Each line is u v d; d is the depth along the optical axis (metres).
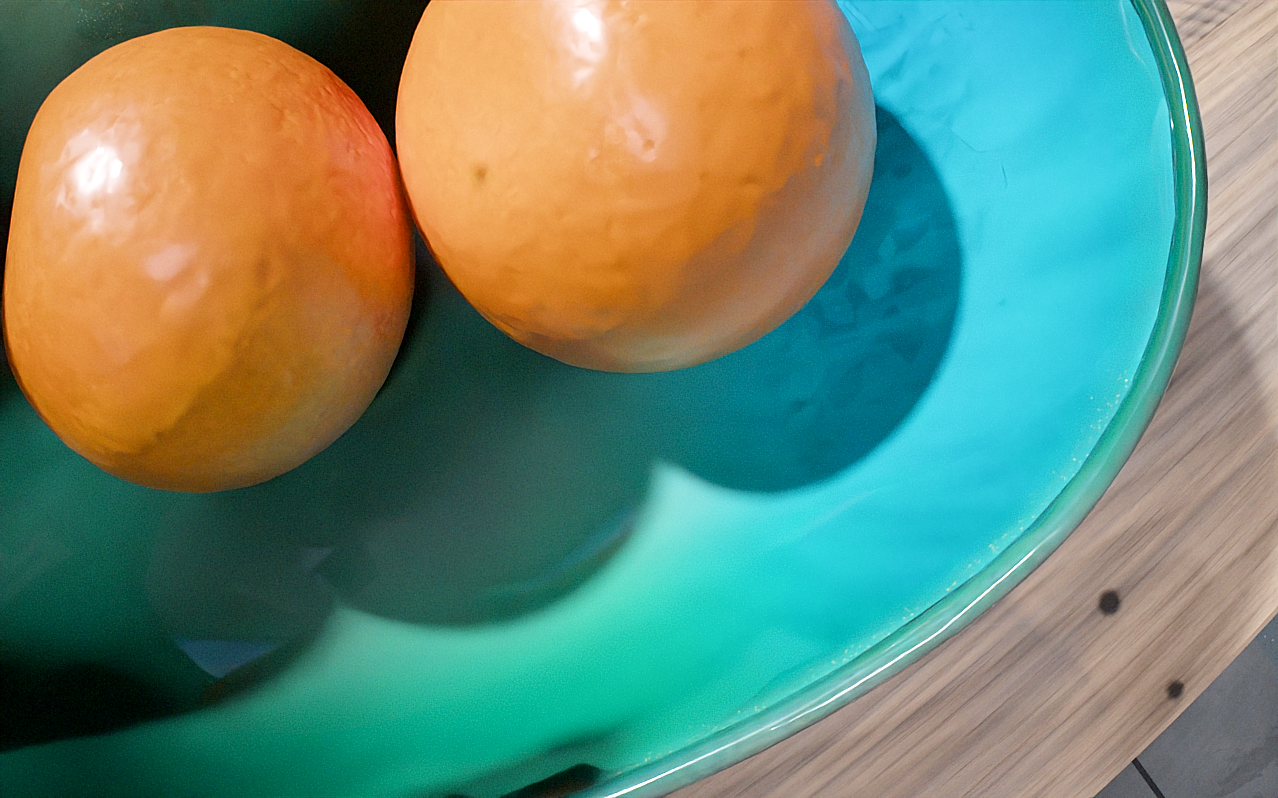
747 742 0.119
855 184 0.141
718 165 0.126
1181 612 0.193
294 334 0.134
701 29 0.124
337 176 0.137
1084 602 0.193
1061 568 0.194
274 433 0.140
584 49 0.124
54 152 0.124
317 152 0.135
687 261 0.131
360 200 0.140
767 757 0.185
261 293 0.129
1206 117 0.218
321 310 0.135
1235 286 0.209
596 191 0.127
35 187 0.124
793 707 0.119
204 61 0.131
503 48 0.130
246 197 0.127
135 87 0.126
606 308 0.137
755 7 0.127
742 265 0.134
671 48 0.123
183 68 0.129
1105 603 0.193
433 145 0.140
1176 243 0.125
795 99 0.129
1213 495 0.198
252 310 0.129
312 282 0.133
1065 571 0.194
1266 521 0.197
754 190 0.129
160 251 0.122
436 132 0.140
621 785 0.120
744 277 0.136
